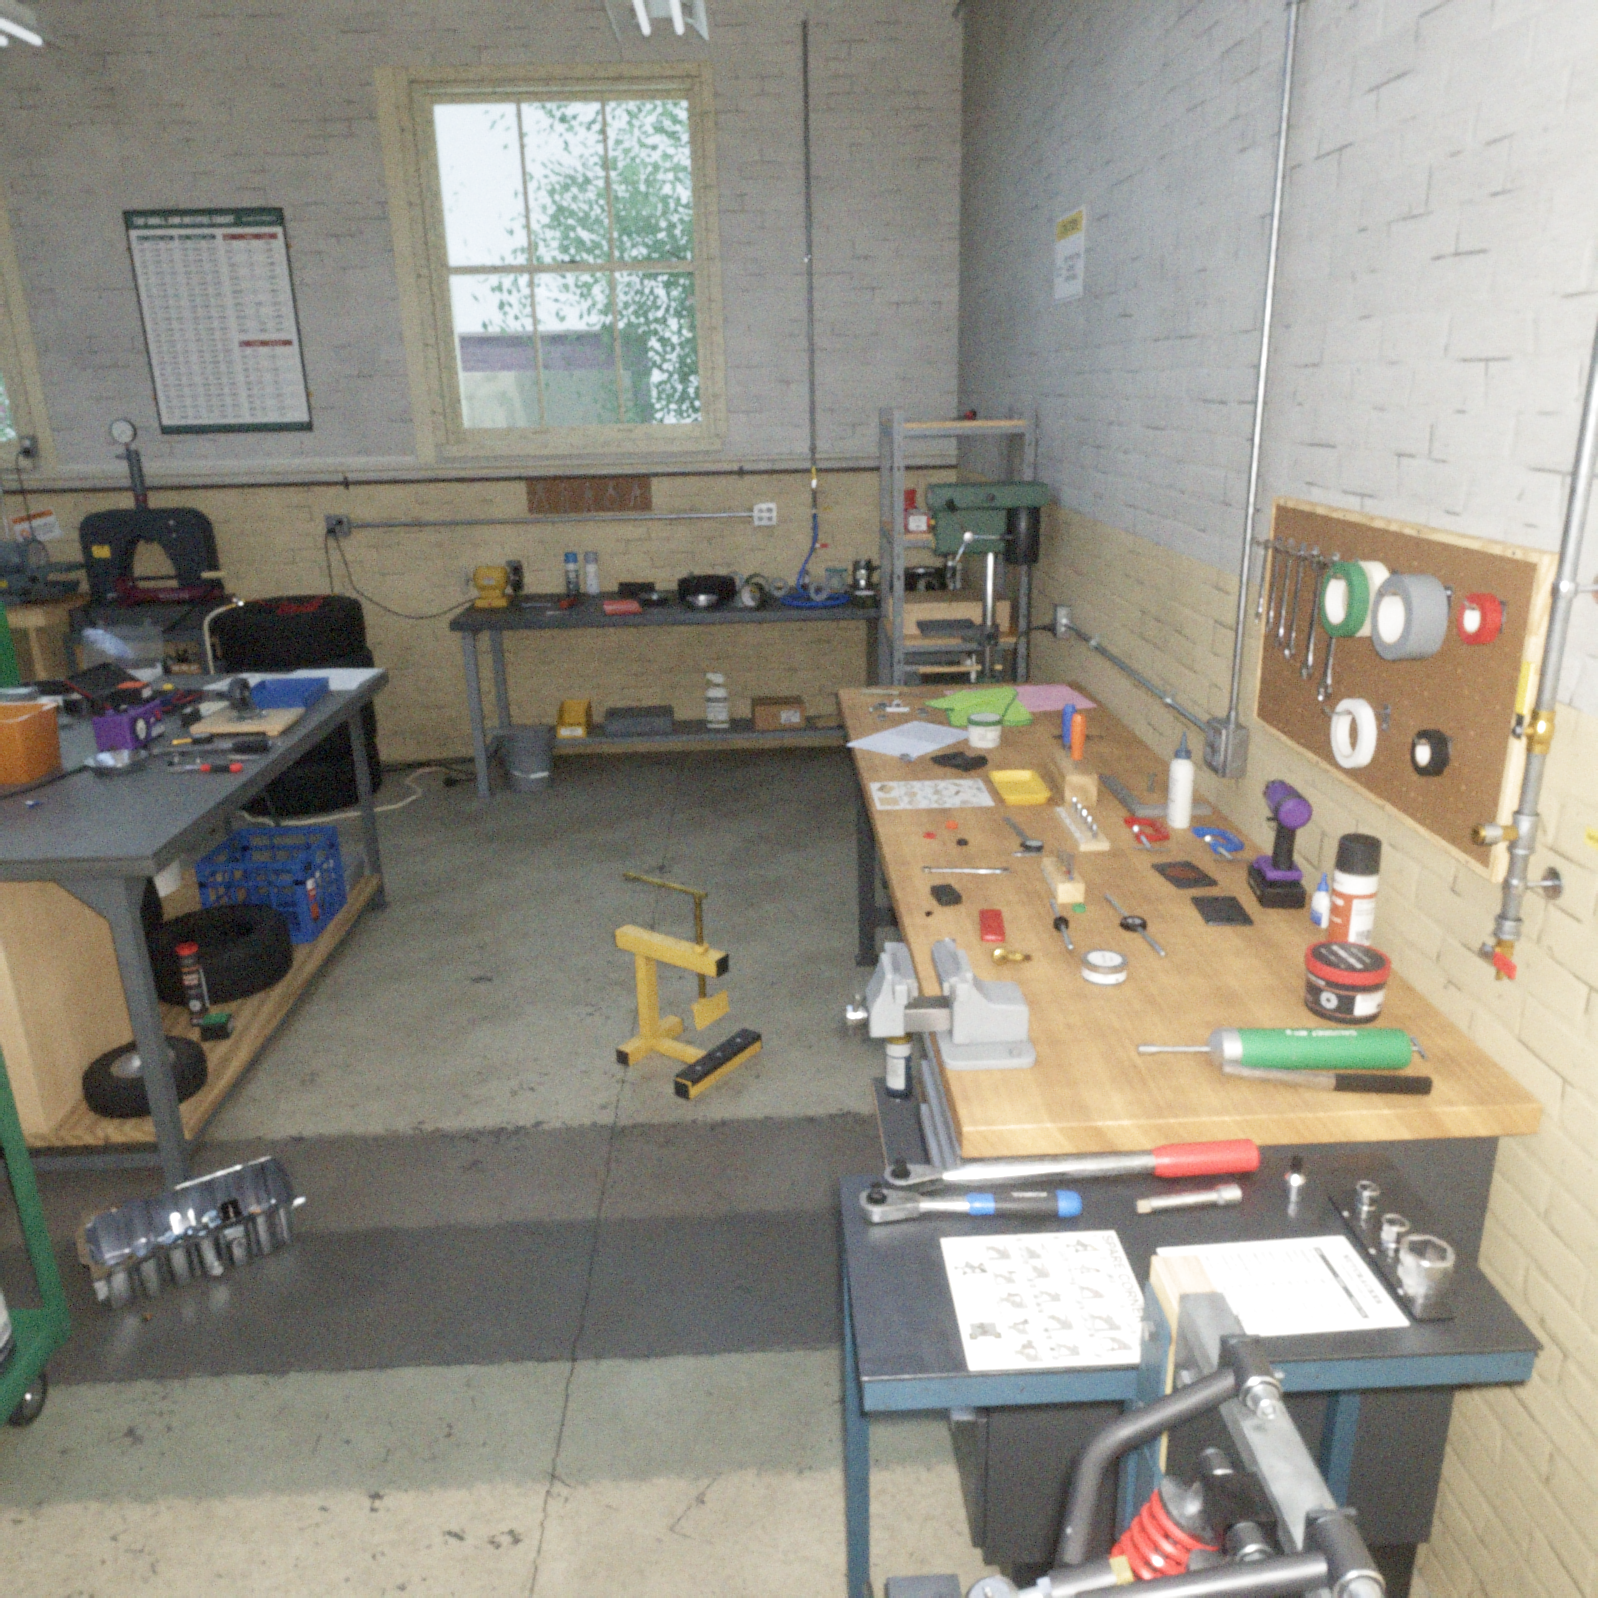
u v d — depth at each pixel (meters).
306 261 5.713
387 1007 3.851
